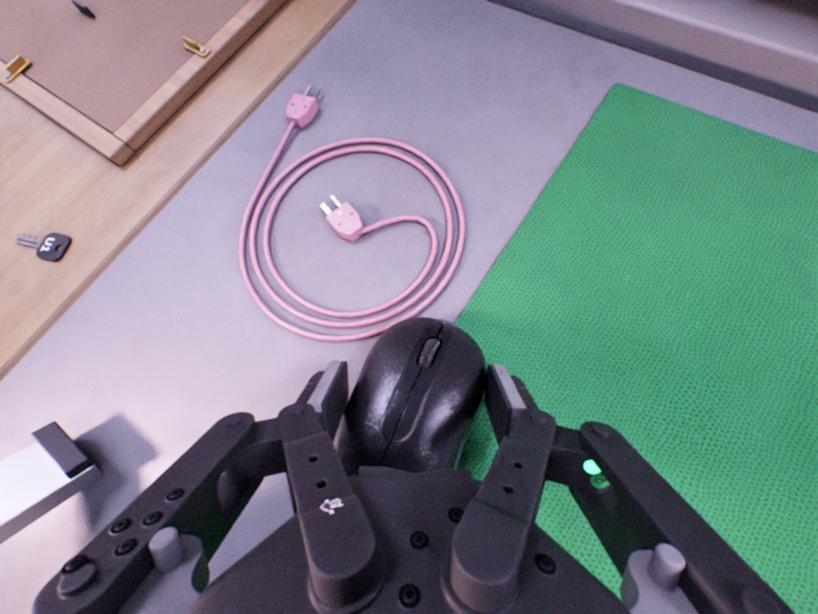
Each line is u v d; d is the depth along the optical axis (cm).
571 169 19.8
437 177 20.8
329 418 12.5
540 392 16.5
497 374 14.0
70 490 16.5
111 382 19.3
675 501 8.0
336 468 8.2
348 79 24.0
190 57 29.4
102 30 31.8
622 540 8.5
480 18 24.3
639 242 18.1
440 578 6.3
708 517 14.3
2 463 15.9
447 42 23.9
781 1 21.8
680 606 6.5
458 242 19.1
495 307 17.9
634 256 17.9
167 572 7.0
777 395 15.3
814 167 18.3
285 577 6.3
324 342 18.6
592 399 16.1
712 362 16.0
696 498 14.5
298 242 20.6
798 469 14.4
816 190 17.9
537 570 6.5
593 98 21.2
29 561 16.9
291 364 18.4
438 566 6.6
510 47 23.2
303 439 9.2
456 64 23.3
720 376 15.7
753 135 19.2
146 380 19.1
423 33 24.4
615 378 16.3
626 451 9.6
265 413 17.8
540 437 10.1
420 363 14.7
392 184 21.0
